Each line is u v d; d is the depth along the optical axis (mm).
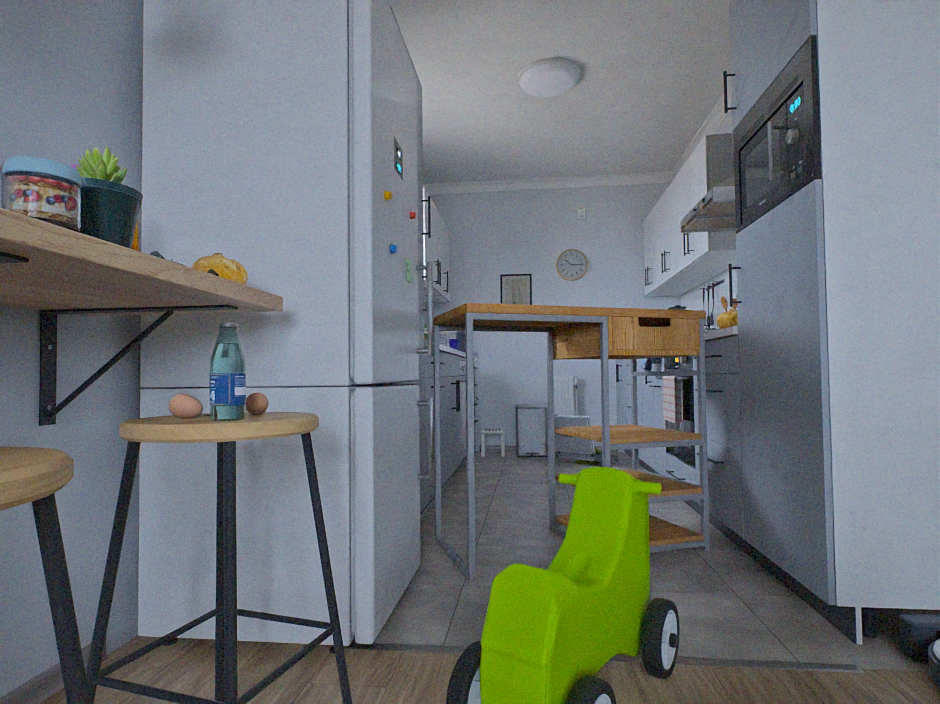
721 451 2285
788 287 1667
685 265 3749
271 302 1277
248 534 1445
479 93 3657
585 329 2304
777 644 1462
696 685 1274
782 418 1720
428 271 1967
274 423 905
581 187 5257
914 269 1465
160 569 1470
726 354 2209
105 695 1261
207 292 1034
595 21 2926
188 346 1481
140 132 1596
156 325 1240
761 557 2050
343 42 1457
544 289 5267
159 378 1488
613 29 2995
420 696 1243
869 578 1454
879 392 1466
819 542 1507
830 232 1493
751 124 1929
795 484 1641
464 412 4235
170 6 1519
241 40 1491
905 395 1458
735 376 2115
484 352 5315
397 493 1664
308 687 1284
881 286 1473
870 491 1461
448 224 5395
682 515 2809
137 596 1556
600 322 2144
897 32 1489
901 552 1447
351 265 1448
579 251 5195
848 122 1496
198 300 1137
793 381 1644
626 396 4597
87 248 750
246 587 1441
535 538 2440
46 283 920
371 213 1441
